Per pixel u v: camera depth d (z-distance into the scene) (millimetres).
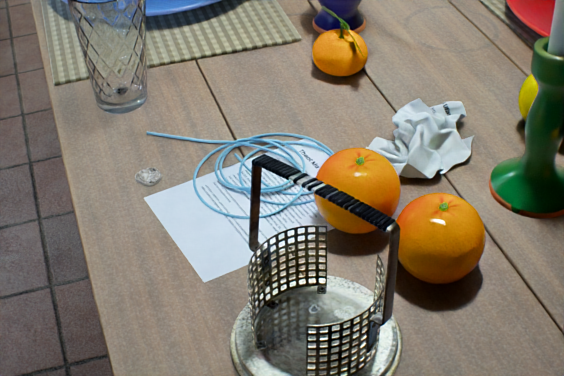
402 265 691
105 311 686
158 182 811
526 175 767
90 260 733
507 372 628
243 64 974
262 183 806
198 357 648
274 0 1084
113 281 713
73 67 971
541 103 723
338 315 663
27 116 2238
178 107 910
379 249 735
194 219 771
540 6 1033
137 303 693
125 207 786
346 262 724
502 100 907
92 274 720
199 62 981
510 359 637
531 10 1014
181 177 818
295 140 859
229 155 843
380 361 626
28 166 2069
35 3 1113
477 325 665
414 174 796
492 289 694
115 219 773
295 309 669
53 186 2007
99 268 725
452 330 662
